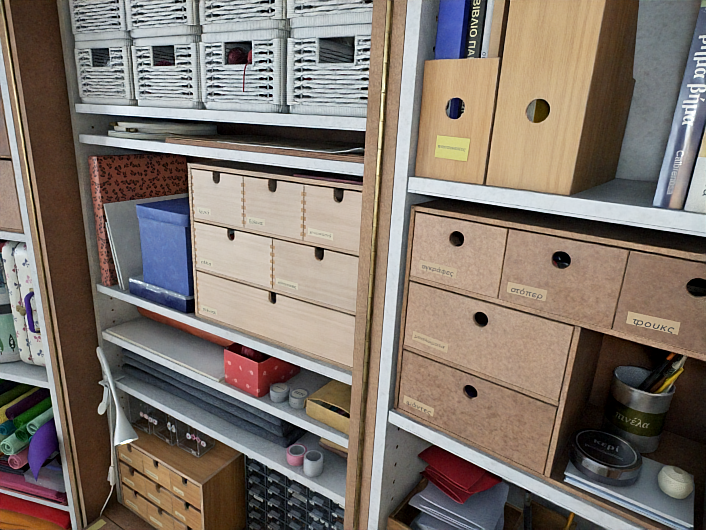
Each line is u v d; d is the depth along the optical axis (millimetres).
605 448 530
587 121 451
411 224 571
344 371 804
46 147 1006
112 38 922
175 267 987
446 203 590
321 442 966
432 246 560
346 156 706
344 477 917
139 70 908
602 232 467
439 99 520
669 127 616
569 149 450
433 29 528
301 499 1129
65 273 1093
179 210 968
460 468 683
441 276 561
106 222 1084
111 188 1084
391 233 582
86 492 1255
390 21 522
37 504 1364
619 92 542
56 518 1337
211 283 941
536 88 457
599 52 430
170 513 1208
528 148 473
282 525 1193
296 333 852
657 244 428
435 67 515
